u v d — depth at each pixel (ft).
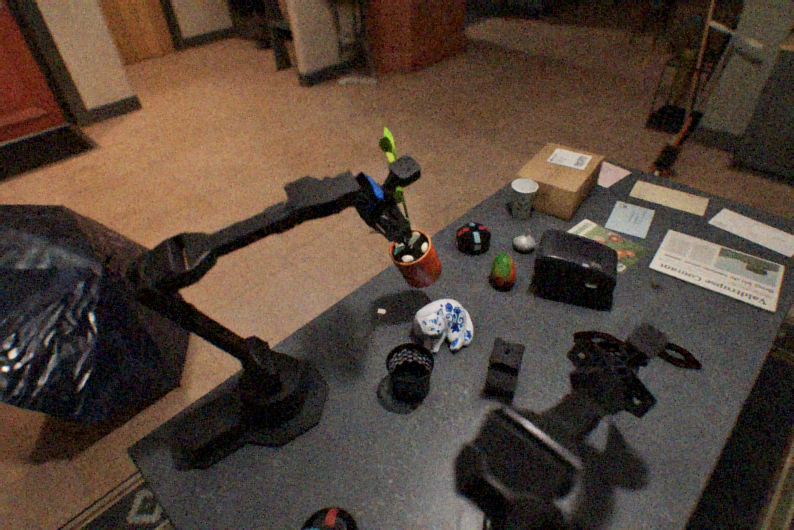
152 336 6.236
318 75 15.175
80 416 5.221
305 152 11.682
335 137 12.260
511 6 20.952
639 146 11.283
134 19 17.135
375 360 3.589
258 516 2.758
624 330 3.723
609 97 13.587
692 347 3.573
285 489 2.872
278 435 3.113
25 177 11.235
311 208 2.510
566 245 3.840
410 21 14.859
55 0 11.813
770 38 9.490
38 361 5.081
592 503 2.745
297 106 13.931
